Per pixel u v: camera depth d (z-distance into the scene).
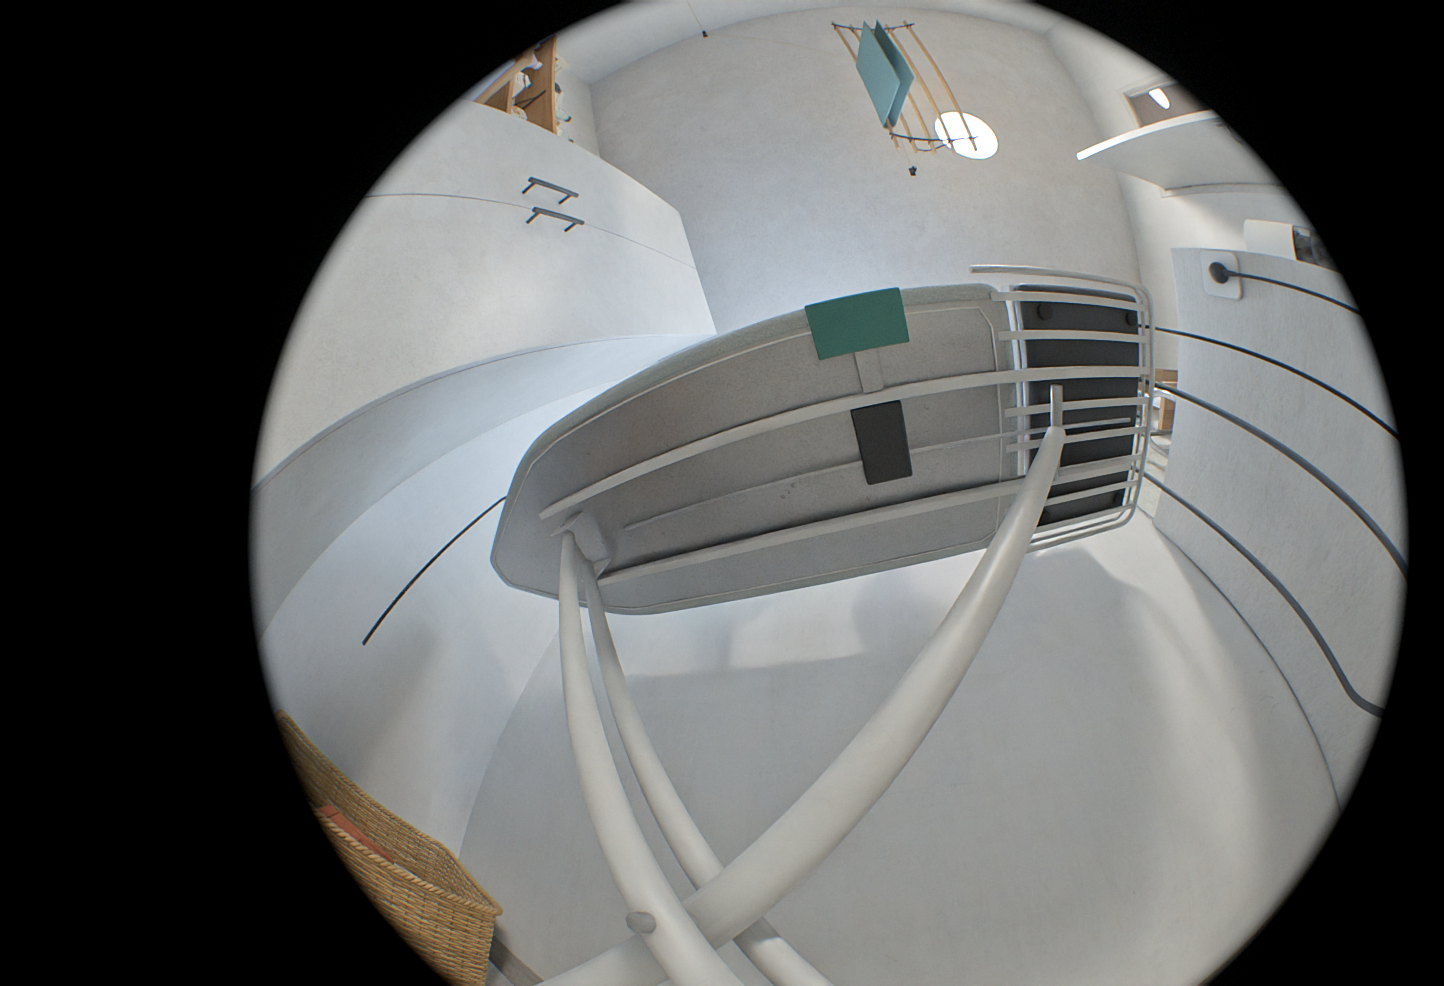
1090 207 0.918
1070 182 0.834
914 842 0.272
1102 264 1.175
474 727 0.406
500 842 0.238
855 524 0.440
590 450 0.386
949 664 0.144
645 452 0.395
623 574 0.487
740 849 0.297
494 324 0.244
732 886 0.077
